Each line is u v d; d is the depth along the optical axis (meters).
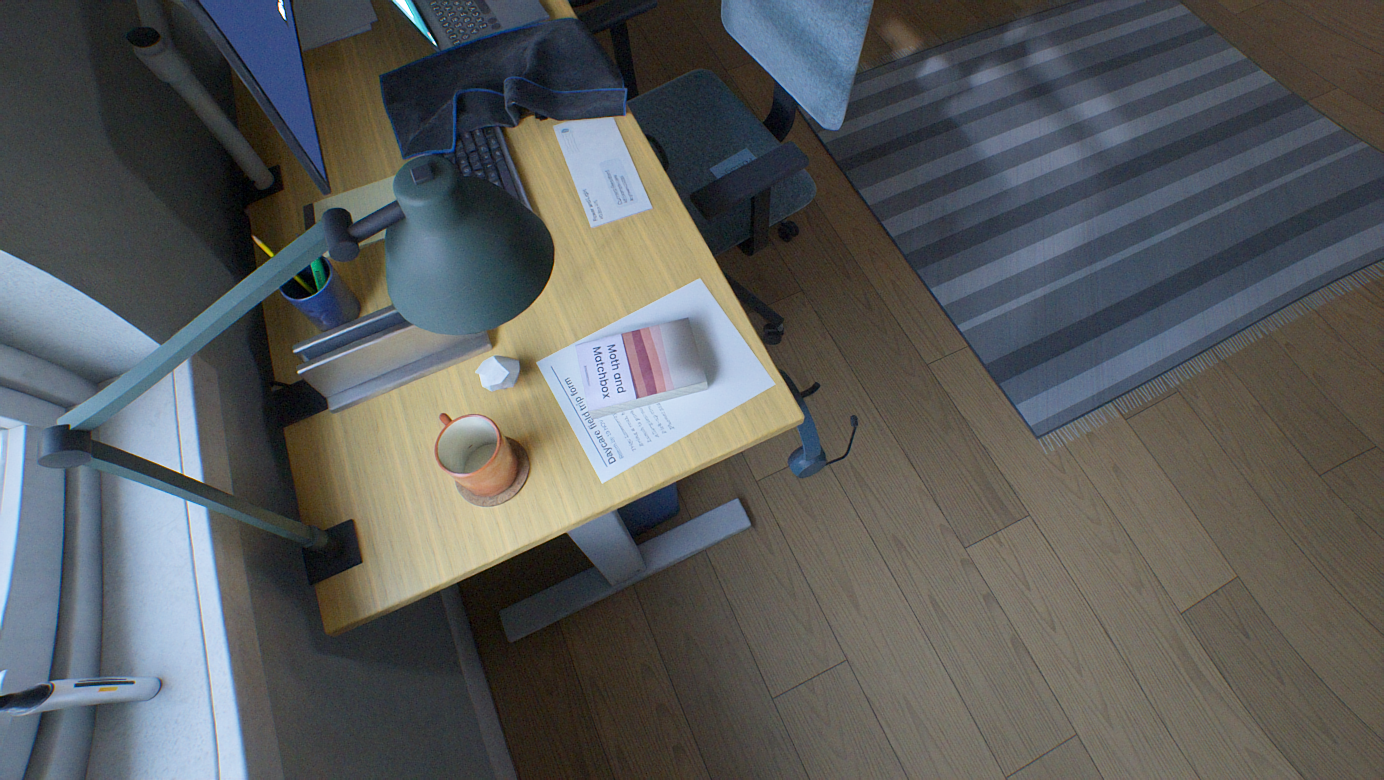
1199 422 1.746
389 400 1.018
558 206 1.171
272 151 1.256
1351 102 2.229
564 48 1.325
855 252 2.014
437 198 0.503
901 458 1.731
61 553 0.715
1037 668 1.506
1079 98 2.256
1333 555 1.584
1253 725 1.433
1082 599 1.567
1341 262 1.945
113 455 0.591
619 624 1.577
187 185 1.088
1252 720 1.437
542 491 0.949
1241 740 1.421
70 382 0.804
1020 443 1.739
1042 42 2.381
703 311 1.069
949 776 1.419
